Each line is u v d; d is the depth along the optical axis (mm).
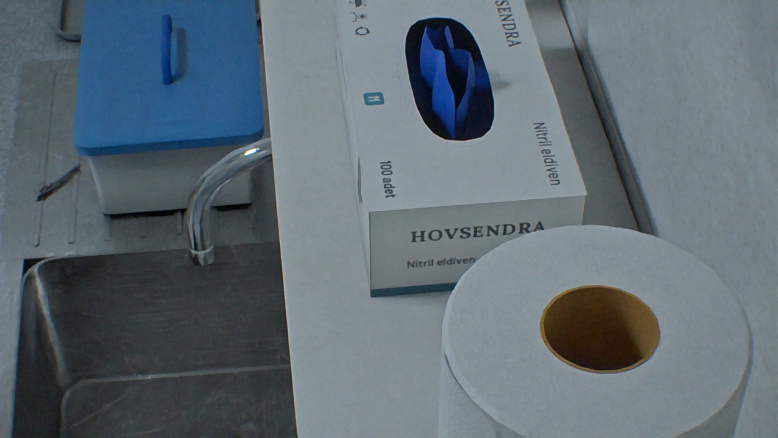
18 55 2044
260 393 1861
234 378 1879
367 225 833
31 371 1688
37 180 1842
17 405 1586
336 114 983
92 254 1743
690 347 526
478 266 557
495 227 831
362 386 808
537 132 862
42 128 1919
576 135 966
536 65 910
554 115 873
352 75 902
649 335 544
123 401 1850
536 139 857
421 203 817
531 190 824
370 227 820
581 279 552
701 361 521
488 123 929
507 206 821
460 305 542
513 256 561
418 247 835
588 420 502
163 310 1812
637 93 882
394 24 942
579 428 499
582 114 982
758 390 693
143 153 1722
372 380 812
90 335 1827
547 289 548
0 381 1594
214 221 1782
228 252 1763
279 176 937
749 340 528
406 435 783
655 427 499
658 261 559
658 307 541
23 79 1999
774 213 653
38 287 1746
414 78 964
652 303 542
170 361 1871
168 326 1831
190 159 1737
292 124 975
